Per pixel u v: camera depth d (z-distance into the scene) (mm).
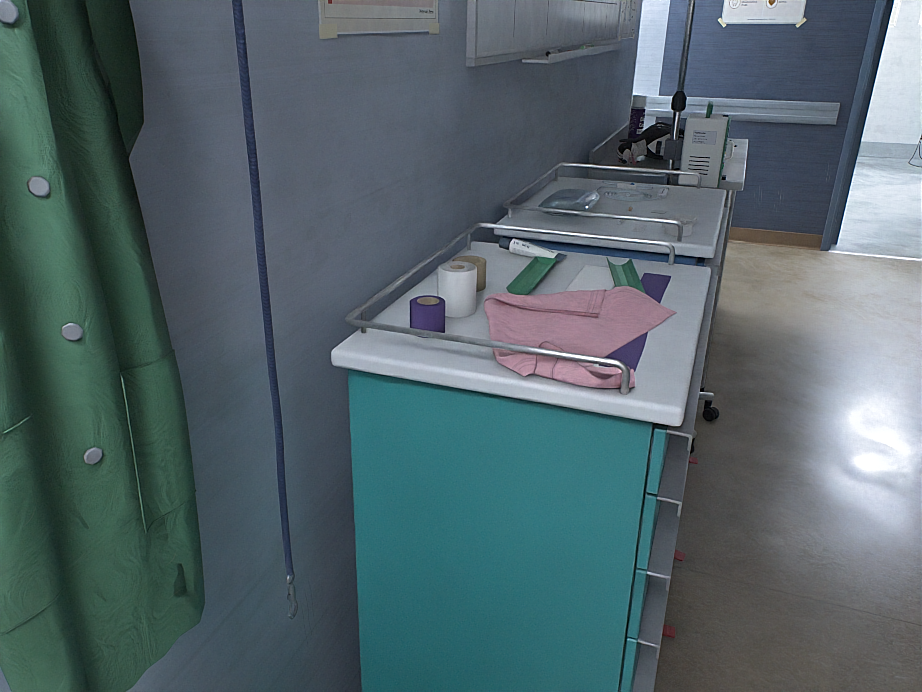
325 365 1177
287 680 1220
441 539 1169
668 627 1759
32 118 541
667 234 1699
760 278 4488
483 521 1129
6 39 522
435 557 1187
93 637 695
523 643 1191
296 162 1014
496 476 1091
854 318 3908
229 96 864
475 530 1140
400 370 1057
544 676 1202
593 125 3005
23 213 566
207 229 861
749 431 2818
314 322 1124
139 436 705
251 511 1039
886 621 1946
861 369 3338
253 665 1110
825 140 4810
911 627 1930
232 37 854
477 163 1725
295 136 1003
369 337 1129
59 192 562
